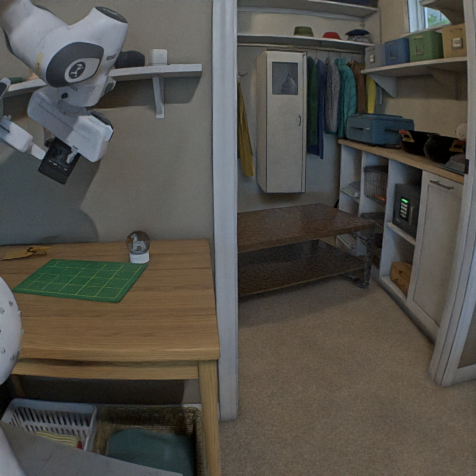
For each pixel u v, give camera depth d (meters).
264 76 3.006
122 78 1.001
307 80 3.164
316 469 1.217
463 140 1.740
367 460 1.233
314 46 3.130
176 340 0.696
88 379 1.379
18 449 0.517
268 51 2.880
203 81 1.106
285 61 2.917
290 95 3.007
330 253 2.788
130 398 1.422
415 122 2.754
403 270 2.308
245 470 1.226
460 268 1.461
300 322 2.220
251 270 2.510
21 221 1.170
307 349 1.961
